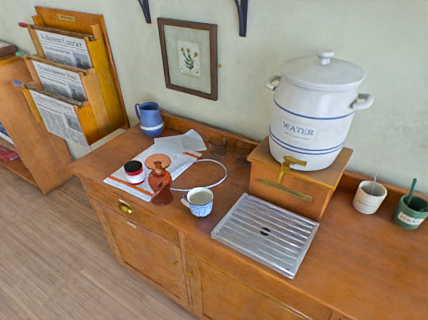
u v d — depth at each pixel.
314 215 0.901
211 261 0.987
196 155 1.197
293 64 0.731
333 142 0.758
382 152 0.923
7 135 2.053
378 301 0.711
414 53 0.730
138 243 1.304
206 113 1.258
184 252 1.061
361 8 0.737
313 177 0.814
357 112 0.895
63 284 1.673
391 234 0.868
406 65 0.754
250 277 0.900
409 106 0.805
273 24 0.883
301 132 0.741
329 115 0.695
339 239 0.858
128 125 1.633
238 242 0.854
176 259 1.143
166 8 1.061
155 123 1.271
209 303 1.245
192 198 0.944
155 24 1.132
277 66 0.954
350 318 0.686
